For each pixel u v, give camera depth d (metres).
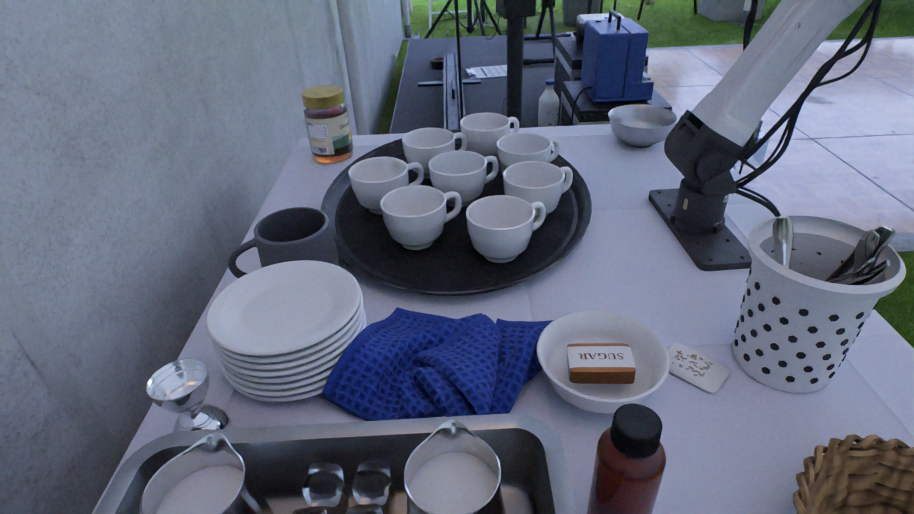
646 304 0.637
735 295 0.645
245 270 0.718
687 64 3.997
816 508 0.398
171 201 0.839
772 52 0.614
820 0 0.582
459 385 0.496
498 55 3.650
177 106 0.876
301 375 0.504
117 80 0.714
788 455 0.468
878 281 0.481
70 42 0.628
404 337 0.561
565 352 0.555
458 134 0.916
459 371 0.508
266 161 1.251
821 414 0.502
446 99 2.662
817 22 0.597
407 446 0.427
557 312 0.630
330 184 0.916
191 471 0.382
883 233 0.465
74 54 0.633
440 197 0.738
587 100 2.106
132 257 0.731
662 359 0.508
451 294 0.649
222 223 1.015
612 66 1.988
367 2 2.916
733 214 0.796
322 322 0.523
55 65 0.604
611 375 0.506
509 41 1.336
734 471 0.457
